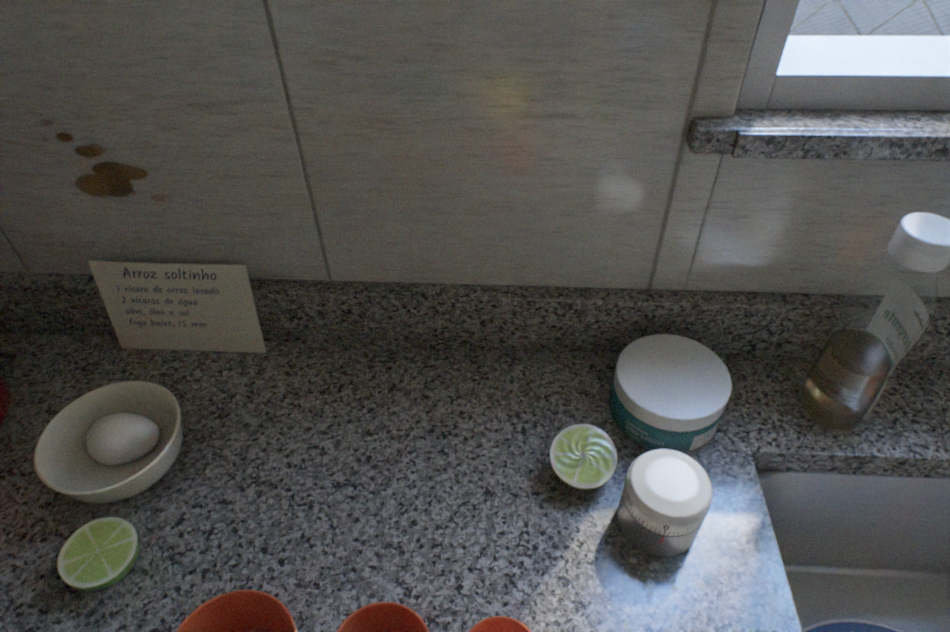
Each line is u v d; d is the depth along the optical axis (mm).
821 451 557
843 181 514
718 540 502
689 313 597
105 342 668
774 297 593
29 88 502
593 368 629
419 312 619
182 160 540
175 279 610
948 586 681
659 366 562
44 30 470
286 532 514
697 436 541
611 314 604
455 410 596
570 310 604
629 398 540
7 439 584
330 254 601
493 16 443
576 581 481
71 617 471
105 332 668
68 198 575
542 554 497
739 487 534
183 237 598
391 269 609
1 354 633
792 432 571
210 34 464
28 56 484
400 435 578
